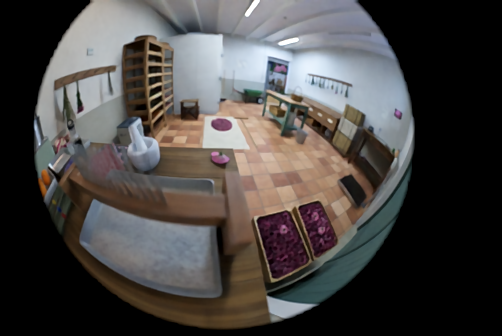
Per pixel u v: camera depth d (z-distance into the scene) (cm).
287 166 174.4
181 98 316.2
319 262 42.6
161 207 13.5
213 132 252.8
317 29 150.4
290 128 255.3
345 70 182.9
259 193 131.3
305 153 207.8
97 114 95.2
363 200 79.1
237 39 391.9
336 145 226.3
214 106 337.6
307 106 226.7
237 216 13.4
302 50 352.8
